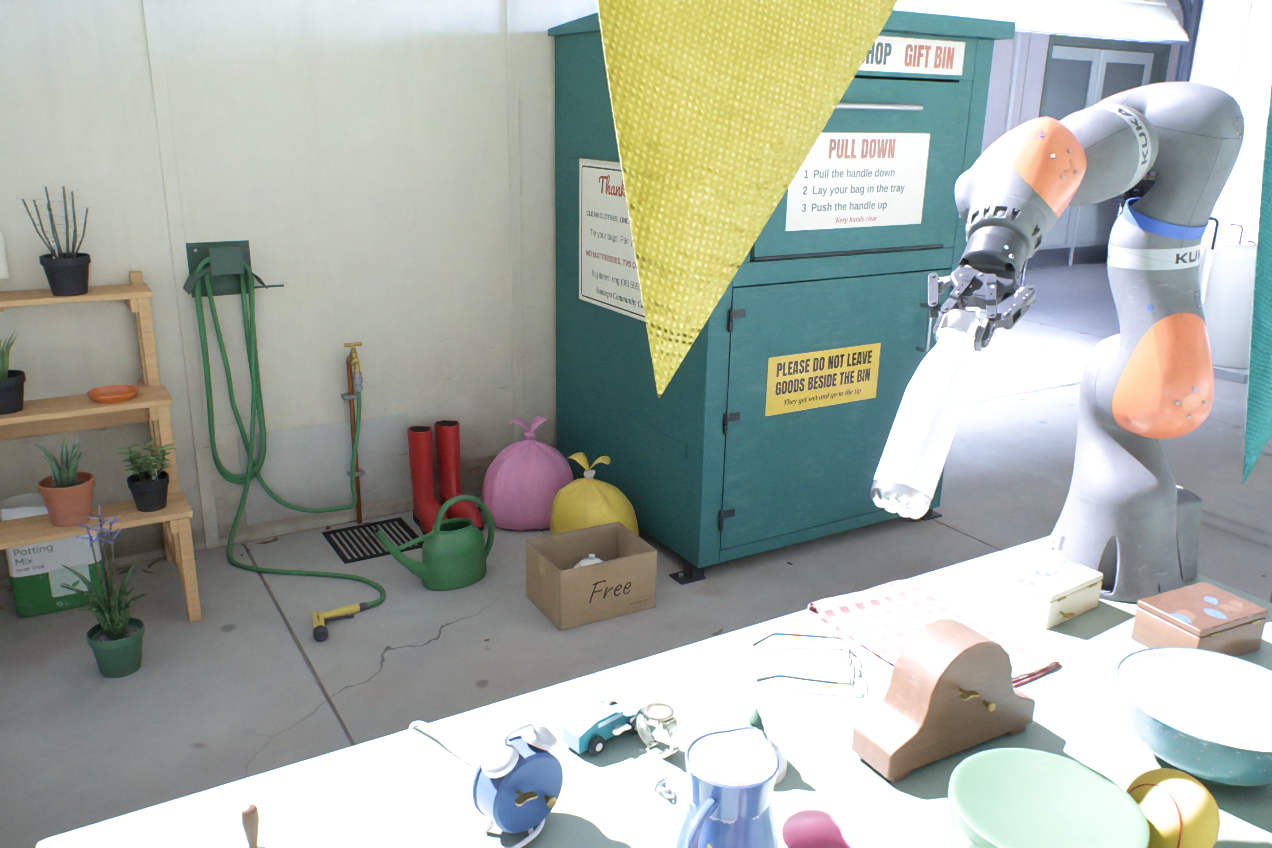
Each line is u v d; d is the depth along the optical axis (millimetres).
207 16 3143
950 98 3388
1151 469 1720
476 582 3368
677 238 203
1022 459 4694
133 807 2265
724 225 208
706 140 200
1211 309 6281
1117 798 1090
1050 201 1307
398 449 3857
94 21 2993
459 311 3843
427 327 3792
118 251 3186
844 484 3628
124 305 3236
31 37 2924
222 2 3154
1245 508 4157
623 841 1132
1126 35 5607
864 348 3498
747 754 1046
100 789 2322
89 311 3188
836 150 3190
